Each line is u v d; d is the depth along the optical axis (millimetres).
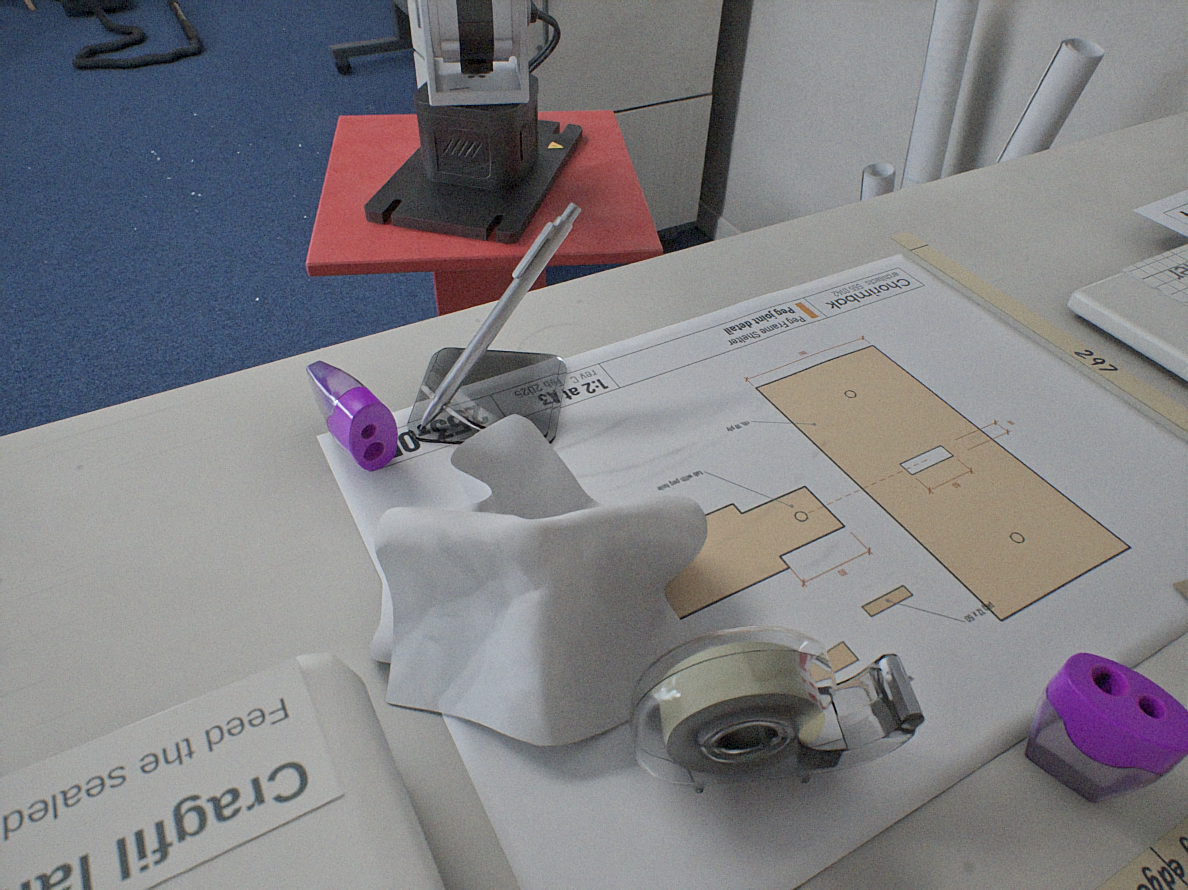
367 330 2001
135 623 350
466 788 304
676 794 304
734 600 368
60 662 336
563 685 303
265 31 3492
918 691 338
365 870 197
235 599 360
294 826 204
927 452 440
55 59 3191
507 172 670
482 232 635
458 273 727
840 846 293
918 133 1482
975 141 1534
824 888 283
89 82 3040
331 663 241
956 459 437
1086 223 631
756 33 1954
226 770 213
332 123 2850
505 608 301
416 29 2094
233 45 3361
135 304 2048
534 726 303
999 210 641
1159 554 395
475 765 310
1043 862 292
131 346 1927
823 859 289
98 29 3445
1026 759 319
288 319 2023
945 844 295
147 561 374
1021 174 688
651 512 331
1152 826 302
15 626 347
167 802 206
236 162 2616
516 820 296
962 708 333
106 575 367
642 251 639
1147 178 691
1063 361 503
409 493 408
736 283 555
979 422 460
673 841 292
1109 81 1293
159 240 2266
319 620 354
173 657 339
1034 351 510
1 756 307
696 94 1995
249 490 407
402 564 307
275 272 2170
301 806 207
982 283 564
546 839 292
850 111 1777
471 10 577
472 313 520
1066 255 595
